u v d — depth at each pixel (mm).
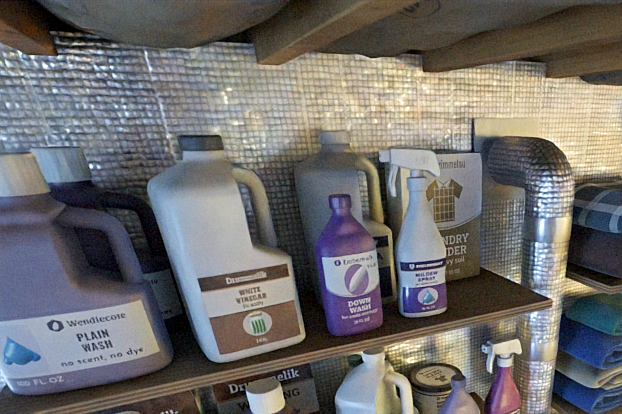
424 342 1173
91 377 610
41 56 643
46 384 592
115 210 756
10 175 511
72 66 662
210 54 730
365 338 755
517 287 982
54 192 637
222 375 660
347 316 743
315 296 935
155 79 710
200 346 705
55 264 542
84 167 651
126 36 495
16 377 580
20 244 520
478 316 842
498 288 977
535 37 618
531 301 906
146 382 630
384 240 831
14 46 561
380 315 785
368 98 868
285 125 821
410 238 765
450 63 805
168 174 591
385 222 987
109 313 589
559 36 582
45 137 680
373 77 856
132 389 613
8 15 445
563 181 907
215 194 582
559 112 1078
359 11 392
